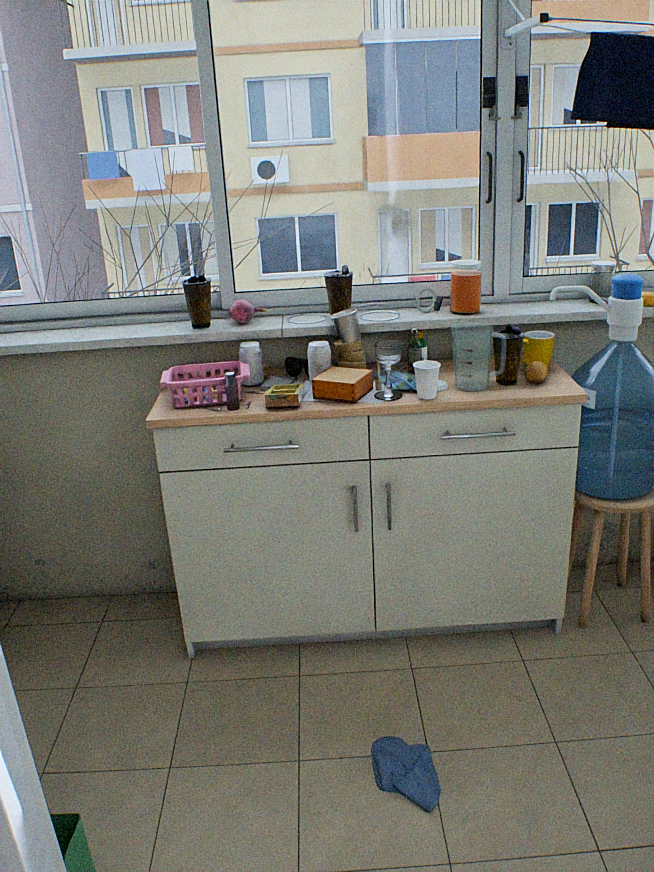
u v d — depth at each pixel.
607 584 2.599
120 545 2.618
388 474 2.113
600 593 2.553
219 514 2.143
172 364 2.380
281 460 2.086
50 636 2.485
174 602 2.637
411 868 1.636
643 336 2.397
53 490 2.531
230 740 2.022
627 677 2.162
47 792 1.878
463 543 2.206
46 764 1.967
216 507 2.134
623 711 2.038
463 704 2.103
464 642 2.356
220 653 2.367
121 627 2.516
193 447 2.063
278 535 2.175
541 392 2.061
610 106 2.001
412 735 2.006
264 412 2.026
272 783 1.878
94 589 2.682
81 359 2.364
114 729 2.077
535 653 2.287
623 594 2.539
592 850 1.648
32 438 2.458
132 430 2.459
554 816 1.739
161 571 2.663
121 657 2.370
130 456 2.494
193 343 2.357
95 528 2.590
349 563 2.218
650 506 2.192
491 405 2.036
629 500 2.203
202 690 2.211
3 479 2.509
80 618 2.573
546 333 2.229
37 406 2.417
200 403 2.084
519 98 2.183
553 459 2.114
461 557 2.223
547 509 2.173
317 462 2.102
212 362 2.383
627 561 2.715
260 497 2.127
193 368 2.189
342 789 1.850
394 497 2.141
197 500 2.124
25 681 2.279
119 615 2.579
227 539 2.174
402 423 2.057
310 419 2.044
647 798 1.767
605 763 1.875
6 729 0.885
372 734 2.017
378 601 2.271
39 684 2.264
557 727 2.000
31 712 2.151
